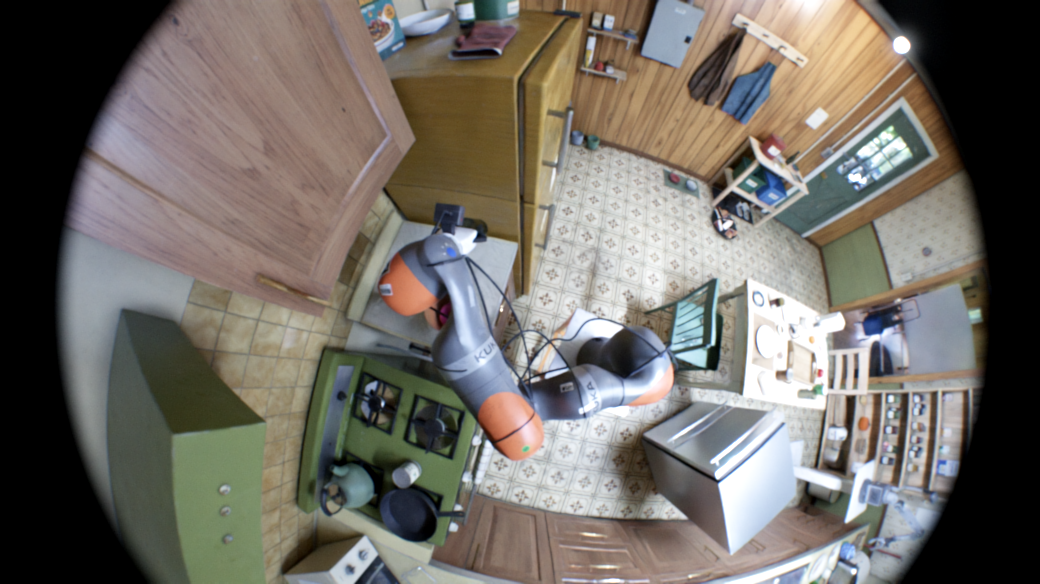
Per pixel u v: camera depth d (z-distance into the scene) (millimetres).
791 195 1767
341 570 459
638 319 1861
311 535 628
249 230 221
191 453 88
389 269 386
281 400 562
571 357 1008
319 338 724
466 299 422
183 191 110
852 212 1343
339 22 181
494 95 400
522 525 1184
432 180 741
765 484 733
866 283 1327
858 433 1026
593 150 2328
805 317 1048
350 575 470
